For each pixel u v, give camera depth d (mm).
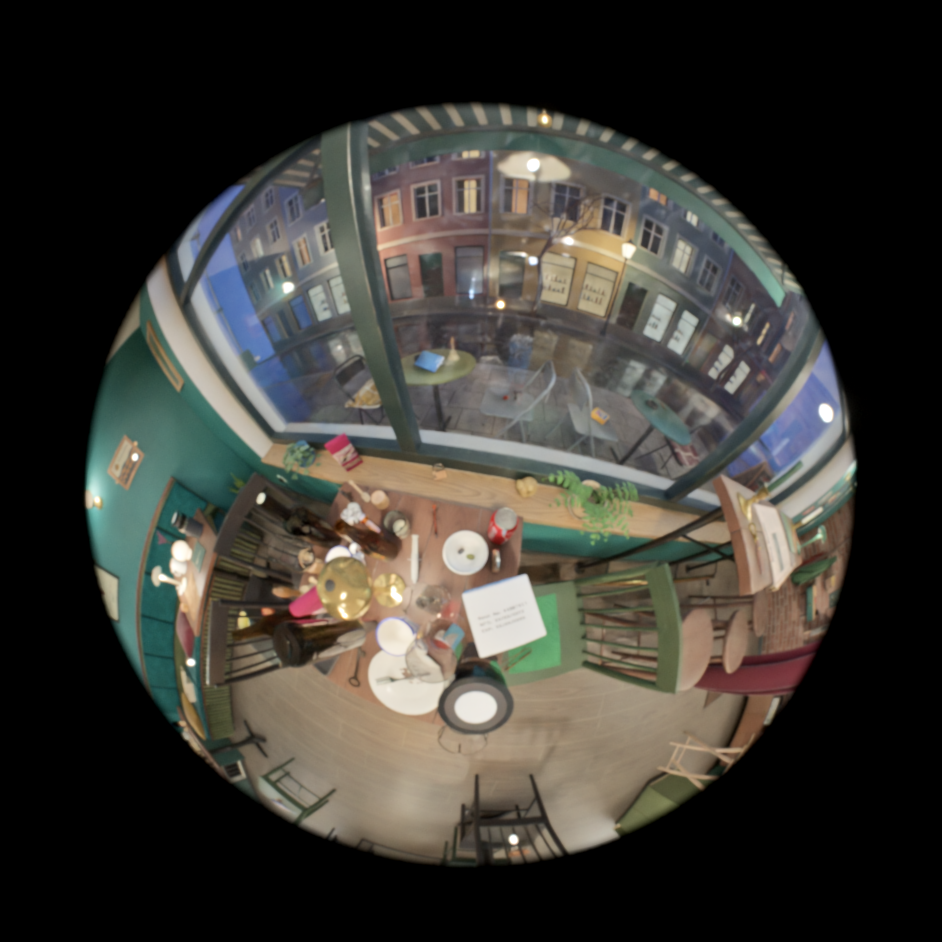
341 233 109
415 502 547
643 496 616
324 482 880
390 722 542
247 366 530
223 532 330
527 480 663
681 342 4585
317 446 813
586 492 562
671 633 224
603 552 950
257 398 693
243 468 1105
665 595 278
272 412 842
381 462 783
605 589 1001
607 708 521
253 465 1102
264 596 550
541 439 1705
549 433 1618
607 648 780
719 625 267
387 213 2401
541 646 538
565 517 648
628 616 872
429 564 455
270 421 845
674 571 978
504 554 468
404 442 667
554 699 639
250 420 688
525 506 674
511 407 1241
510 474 705
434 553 470
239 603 297
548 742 445
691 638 253
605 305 5230
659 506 642
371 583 247
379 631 296
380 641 283
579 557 1081
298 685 551
